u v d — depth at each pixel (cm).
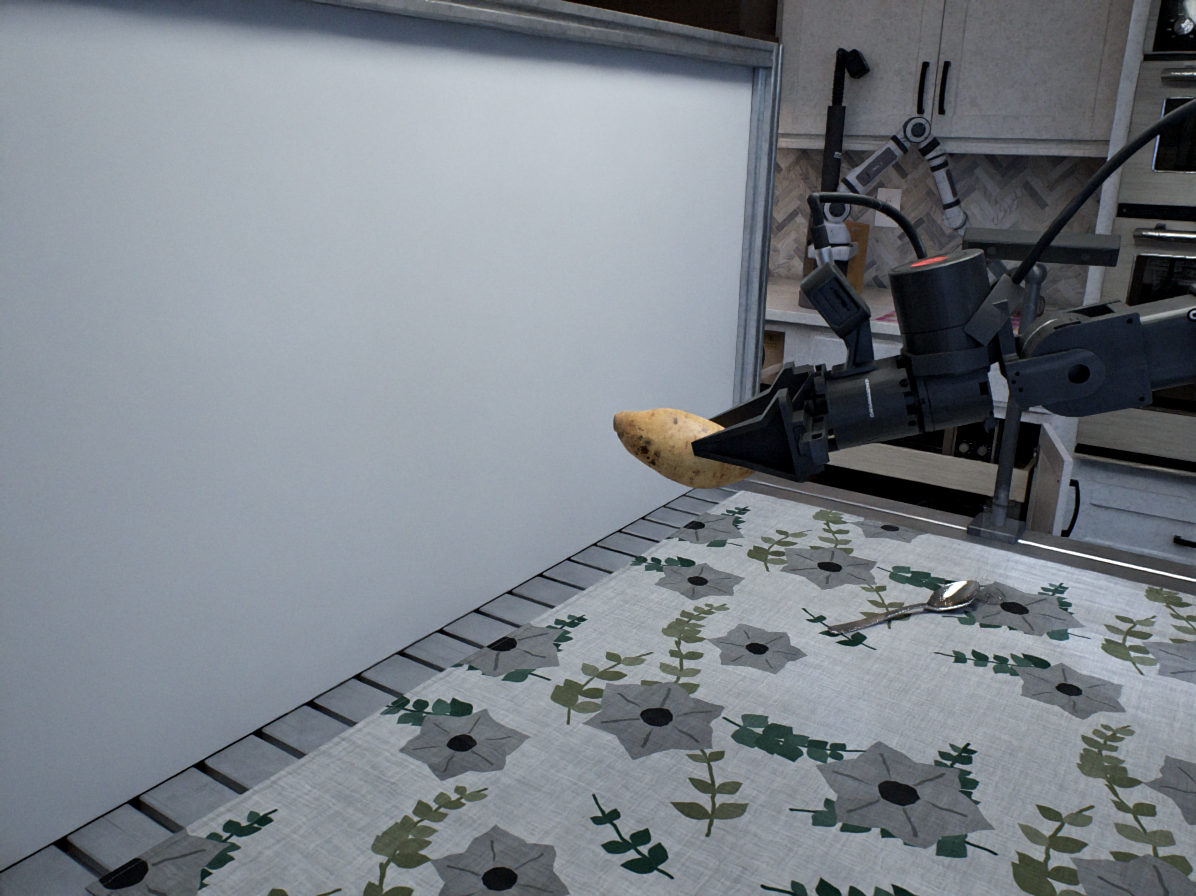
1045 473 251.2
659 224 121.1
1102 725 86.4
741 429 68.7
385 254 85.1
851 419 68.1
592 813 73.7
